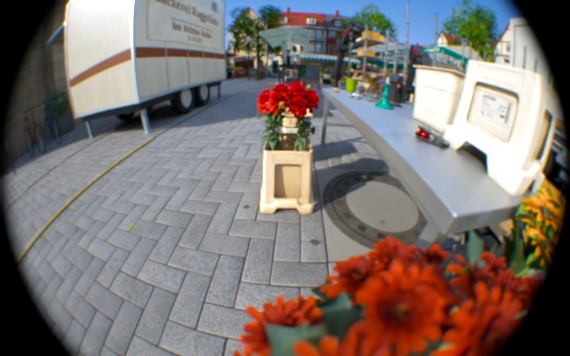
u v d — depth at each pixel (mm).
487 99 261
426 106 566
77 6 870
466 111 331
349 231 813
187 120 2571
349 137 1941
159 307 446
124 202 911
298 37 7083
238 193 1061
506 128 214
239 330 431
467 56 3832
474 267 75
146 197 978
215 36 3398
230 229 821
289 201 890
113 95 1683
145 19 1410
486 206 177
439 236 226
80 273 429
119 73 1543
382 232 792
